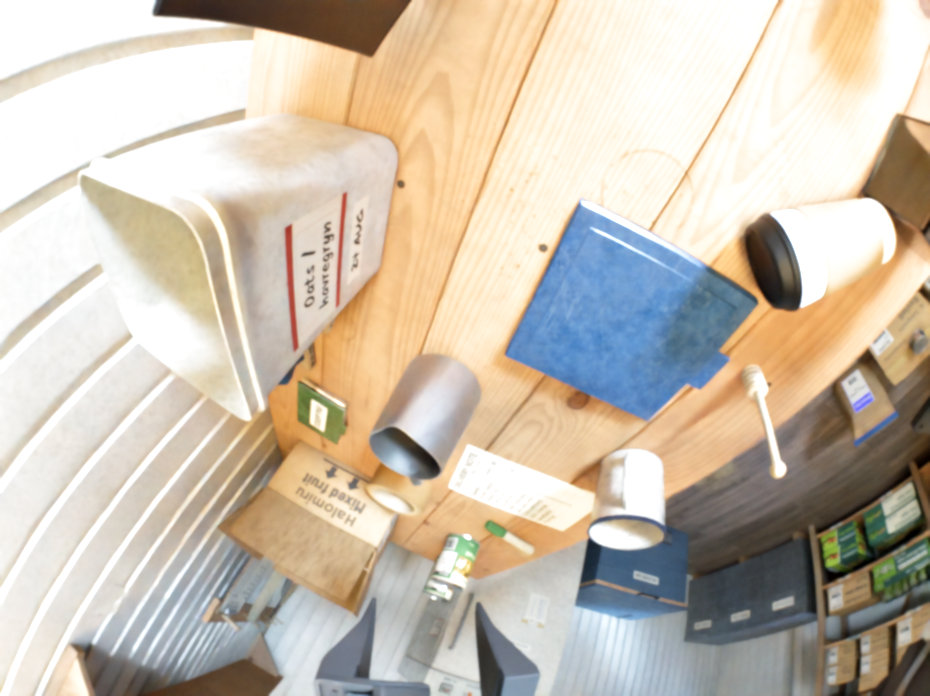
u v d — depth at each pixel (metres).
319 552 0.514
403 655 1.547
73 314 0.186
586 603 1.801
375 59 0.207
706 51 0.136
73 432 0.212
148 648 0.383
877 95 0.084
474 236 0.279
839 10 0.064
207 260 0.120
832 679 0.630
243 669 0.998
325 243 0.209
